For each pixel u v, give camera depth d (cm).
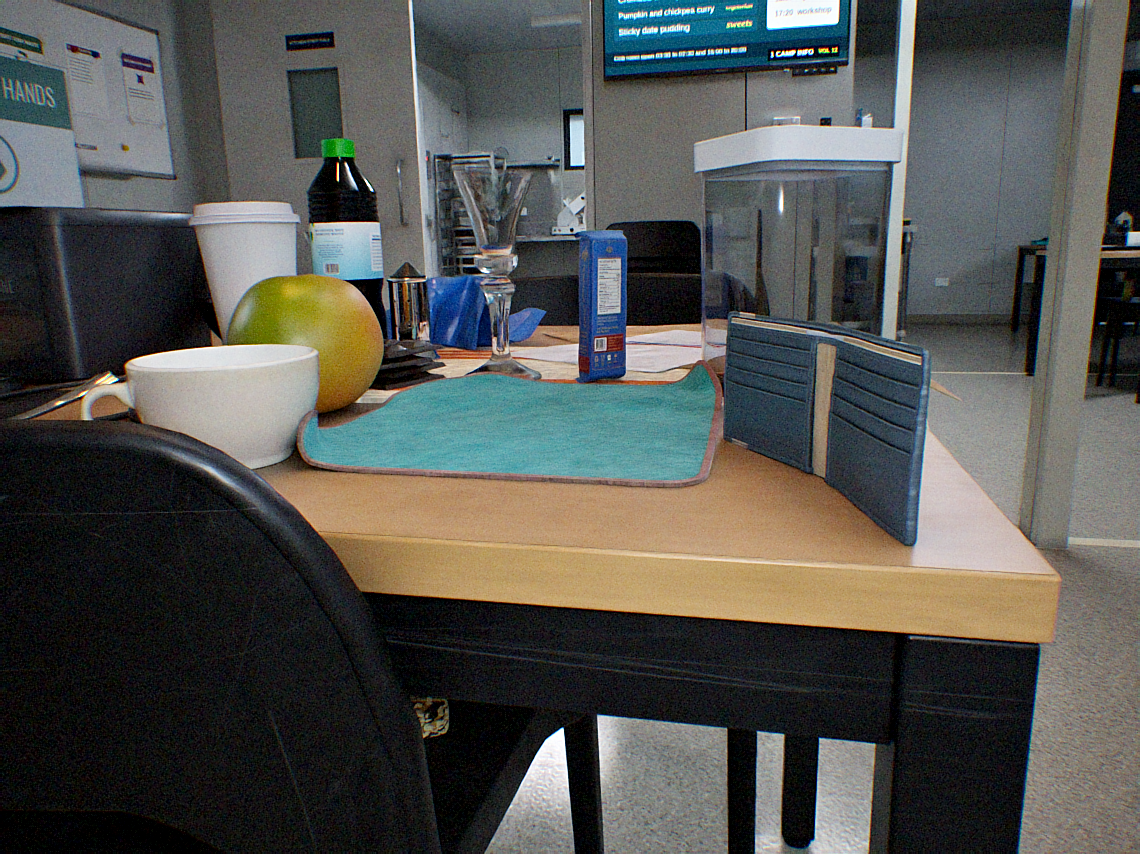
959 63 721.6
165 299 79.4
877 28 729.4
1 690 30.0
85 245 69.7
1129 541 224.9
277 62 405.1
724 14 354.4
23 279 68.5
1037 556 28.6
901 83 469.3
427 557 31.7
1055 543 221.0
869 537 30.7
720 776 130.9
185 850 54.8
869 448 32.2
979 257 751.8
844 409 34.8
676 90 373.8
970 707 28.7
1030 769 130.9
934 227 754.4
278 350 47.2
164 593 28.7
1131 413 381.8
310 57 400.9
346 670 30.9
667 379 63.9
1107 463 301.1
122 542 27.9
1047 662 163.2
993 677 28.3
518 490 37.5
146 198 395.0
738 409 44.1
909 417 29.3
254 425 40.4
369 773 32.5
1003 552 29.0
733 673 31.0
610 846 116.3
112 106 371.4
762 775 130.9
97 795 31.8
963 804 29.5
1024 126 721.3
